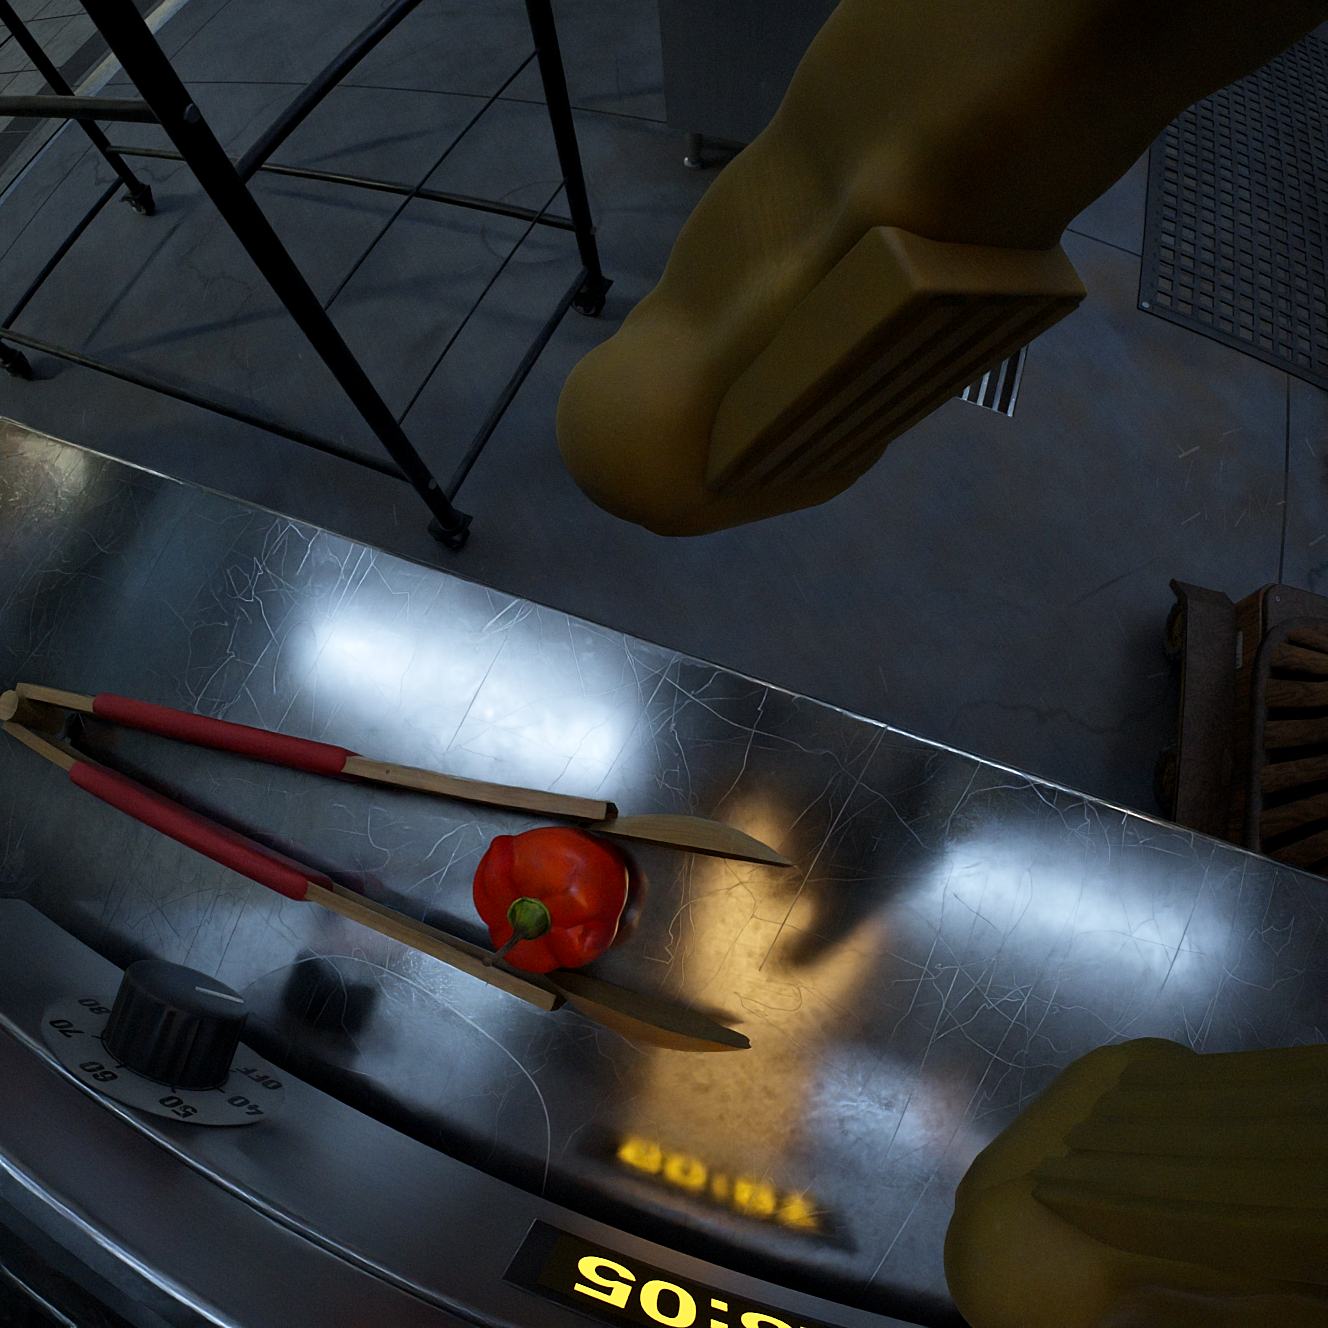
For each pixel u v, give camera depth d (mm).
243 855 209
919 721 1103
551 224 1128
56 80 1114
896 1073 211
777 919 225
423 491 1013
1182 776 930
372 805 240
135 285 1439
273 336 1360
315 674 253
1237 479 1184
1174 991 211
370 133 1515
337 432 1287
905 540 1179
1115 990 213
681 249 62
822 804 234
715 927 226
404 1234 148
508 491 1234
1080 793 231
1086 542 1164
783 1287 183
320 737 247
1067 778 1068
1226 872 220
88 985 191
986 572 1159
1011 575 1155
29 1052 145
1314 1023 204
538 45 804
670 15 1078
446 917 230
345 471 1263
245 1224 126
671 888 229
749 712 243
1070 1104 66
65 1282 98
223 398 1327
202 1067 169
